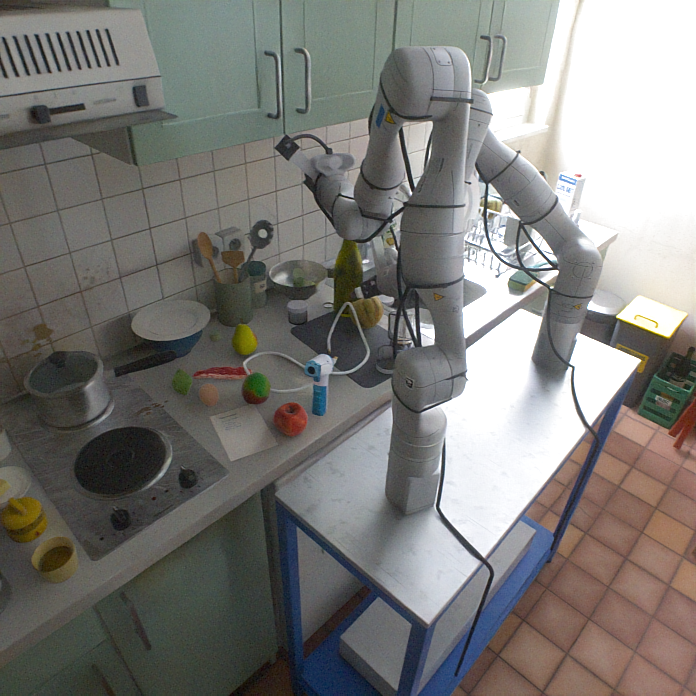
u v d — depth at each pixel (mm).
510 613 1745
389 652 1397
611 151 2472
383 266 1298
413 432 846
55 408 1091
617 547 1959
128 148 875
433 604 826
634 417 2556
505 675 1582
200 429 1156
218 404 1224
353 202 947
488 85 1507
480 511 975
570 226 1190
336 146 1625
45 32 606
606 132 2453
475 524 951
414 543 917
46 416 1111
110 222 1215
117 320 1338
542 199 1113
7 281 1104
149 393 1248
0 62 578
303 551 1330
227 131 973
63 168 1090
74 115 650
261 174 1467
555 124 2606
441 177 711
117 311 1327
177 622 1096
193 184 1329
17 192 1045
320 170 1051
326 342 1436
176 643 1127
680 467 2293
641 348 2434
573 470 2270
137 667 1061
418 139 1896
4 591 808
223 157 1357
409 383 800
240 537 1130
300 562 1345
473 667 1601
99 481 1010
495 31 1421
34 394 1070
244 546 1156
